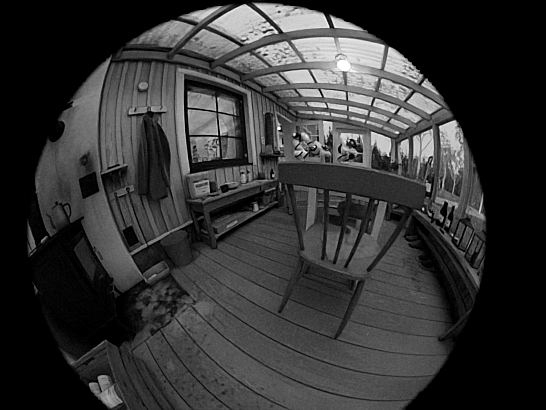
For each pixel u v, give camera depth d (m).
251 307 0.764
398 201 0.175
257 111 1.769
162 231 1.177
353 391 0.202
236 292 0.877
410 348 0.215
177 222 1.305
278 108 2.211
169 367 0.369
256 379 0.373
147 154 0.730
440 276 0.435
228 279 0.992
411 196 0.152
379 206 0.506
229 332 0.613
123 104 0.400
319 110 2.046
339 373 0.319
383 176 0.176
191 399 0.239
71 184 0.272
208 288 0.913
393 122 1.149
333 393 0.235
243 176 1.823
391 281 0.694
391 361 0.233
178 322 0.642
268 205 2.127
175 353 0.455
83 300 0.229
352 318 0.570
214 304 0.788
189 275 1.036
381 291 0.657
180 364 0.403
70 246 0.213
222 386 0.333
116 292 0.706
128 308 0.646
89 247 0.435
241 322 0.671
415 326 0.303
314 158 2.936
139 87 0.395
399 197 0.170
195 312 0.724
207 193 1.327
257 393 0.306
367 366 0.287
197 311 0.732
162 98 0.658
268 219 1.955
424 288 0.474
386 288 0.661
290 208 1.995
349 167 0.215
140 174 0.795
